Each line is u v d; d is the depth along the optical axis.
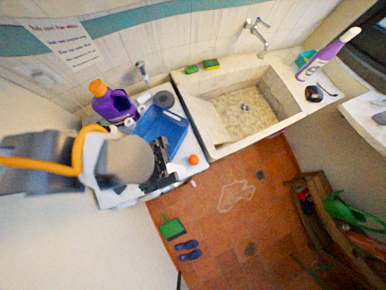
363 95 0.646
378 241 0.828
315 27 0.729
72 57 0.386
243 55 0.771
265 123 0.912
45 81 0.395
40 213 0.319
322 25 0.726
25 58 0.347
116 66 0.521
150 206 1.335
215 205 1.359
